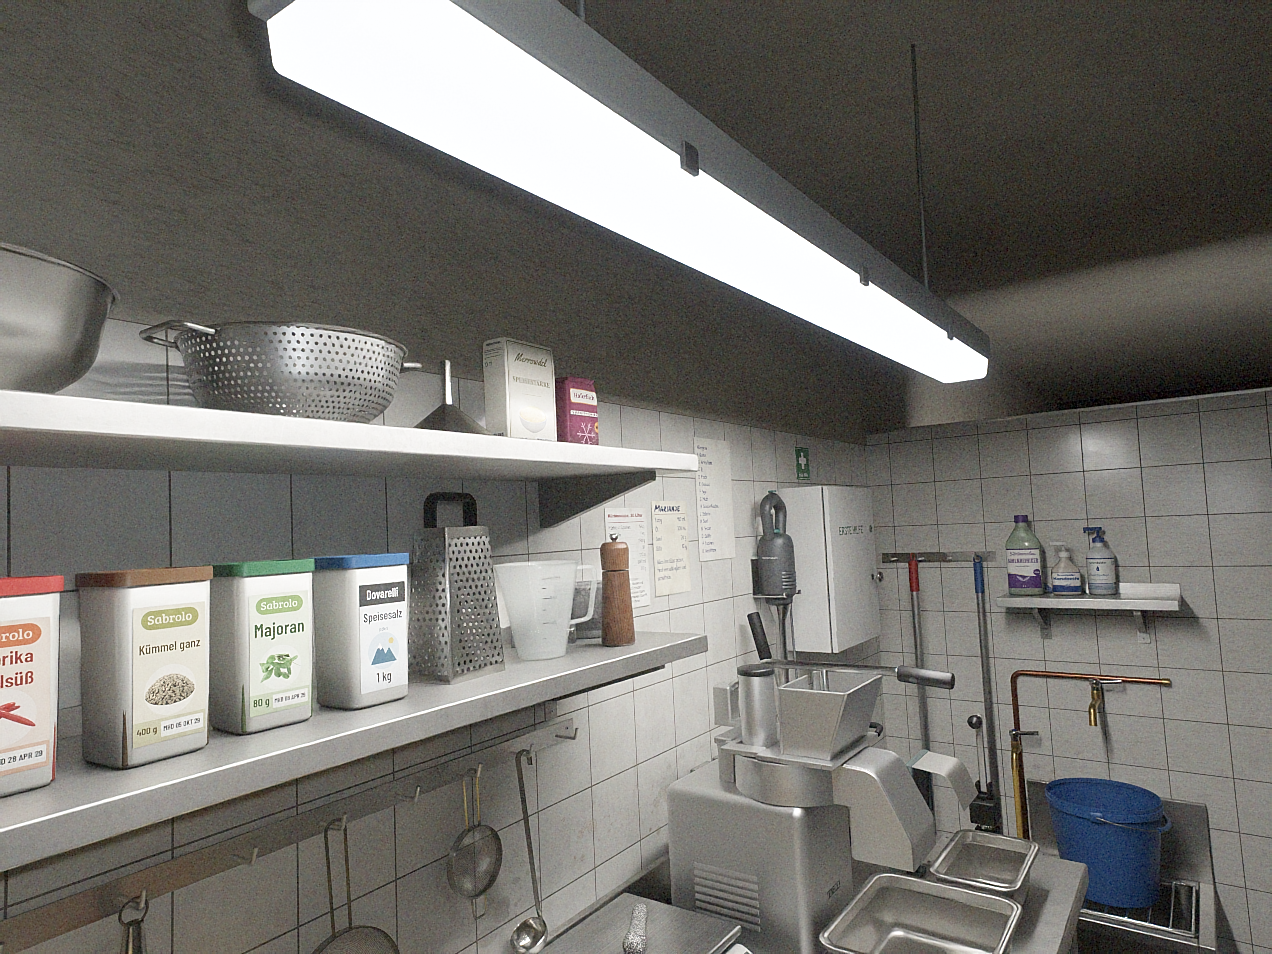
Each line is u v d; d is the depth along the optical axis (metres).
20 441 0.647
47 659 0.664
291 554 1.056
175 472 0.945
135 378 0.918
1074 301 3.567
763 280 0.948
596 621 1.362
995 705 2.669
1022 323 3.932
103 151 0.910
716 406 2.025
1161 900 2.342
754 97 1.724
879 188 2.231
